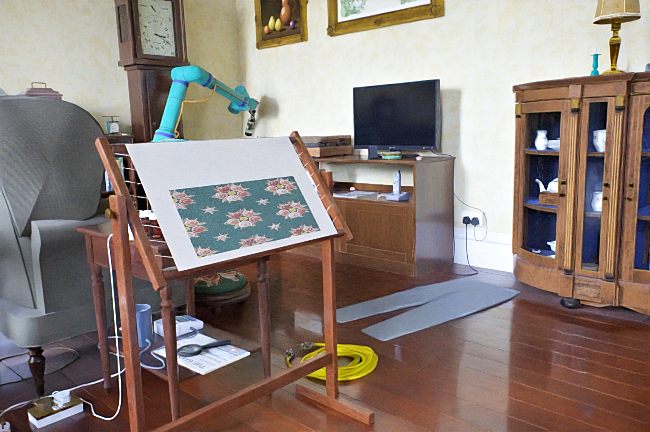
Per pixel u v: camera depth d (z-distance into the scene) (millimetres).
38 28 3770
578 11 2988
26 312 1978
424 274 3448
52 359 2325
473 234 3594
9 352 2417
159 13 4165
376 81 3977
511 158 3359
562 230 2742
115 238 1251
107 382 1989
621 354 2206
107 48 4123
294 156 1691
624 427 1690
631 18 2542
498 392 1924
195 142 1475
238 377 2098
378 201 3509
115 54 4171
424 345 2347
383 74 3926
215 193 1425
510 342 2353
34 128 1880
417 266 3387
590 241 2954
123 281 1253
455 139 3603
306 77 4454
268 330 1900
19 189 1885
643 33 2795
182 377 1698
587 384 1966
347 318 2673
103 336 1957
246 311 2852
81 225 1985
